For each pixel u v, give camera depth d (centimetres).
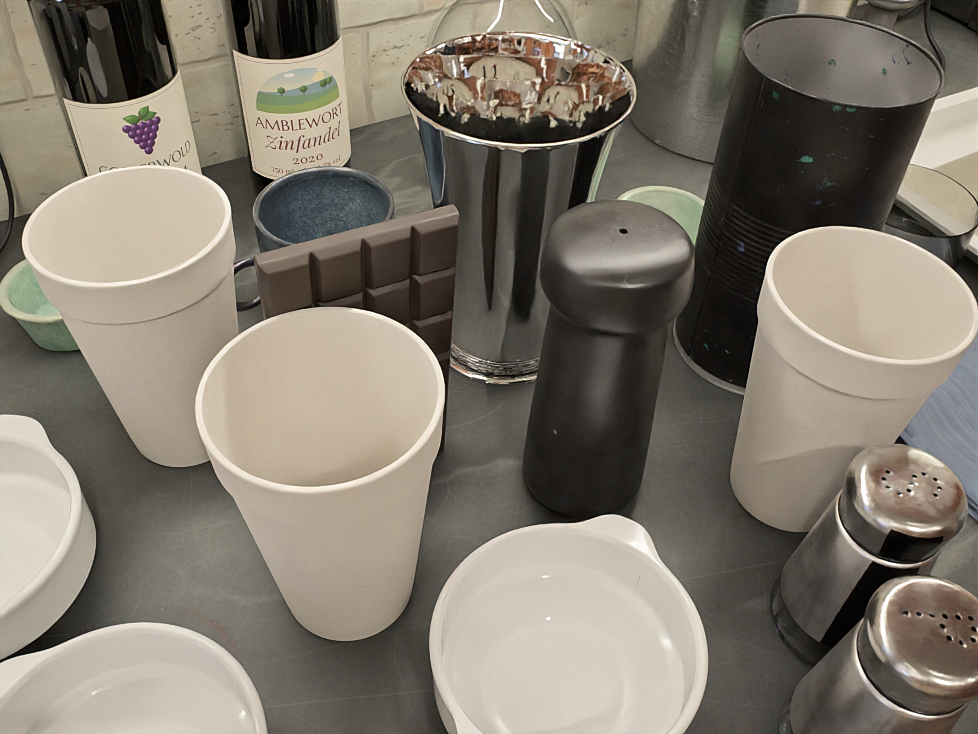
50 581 38.9
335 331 38.3
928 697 30.8
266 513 32.9
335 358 39.3
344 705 40.6
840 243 43.7
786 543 47.6
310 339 38.4
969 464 50.9
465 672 40.1
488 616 42.0
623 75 47.0
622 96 46.8
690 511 48.9
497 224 46.2
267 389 38.7
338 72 58.8
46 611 39.4
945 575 46.5
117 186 45.0
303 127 59.2
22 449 44.2
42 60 59.4
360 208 58.7
